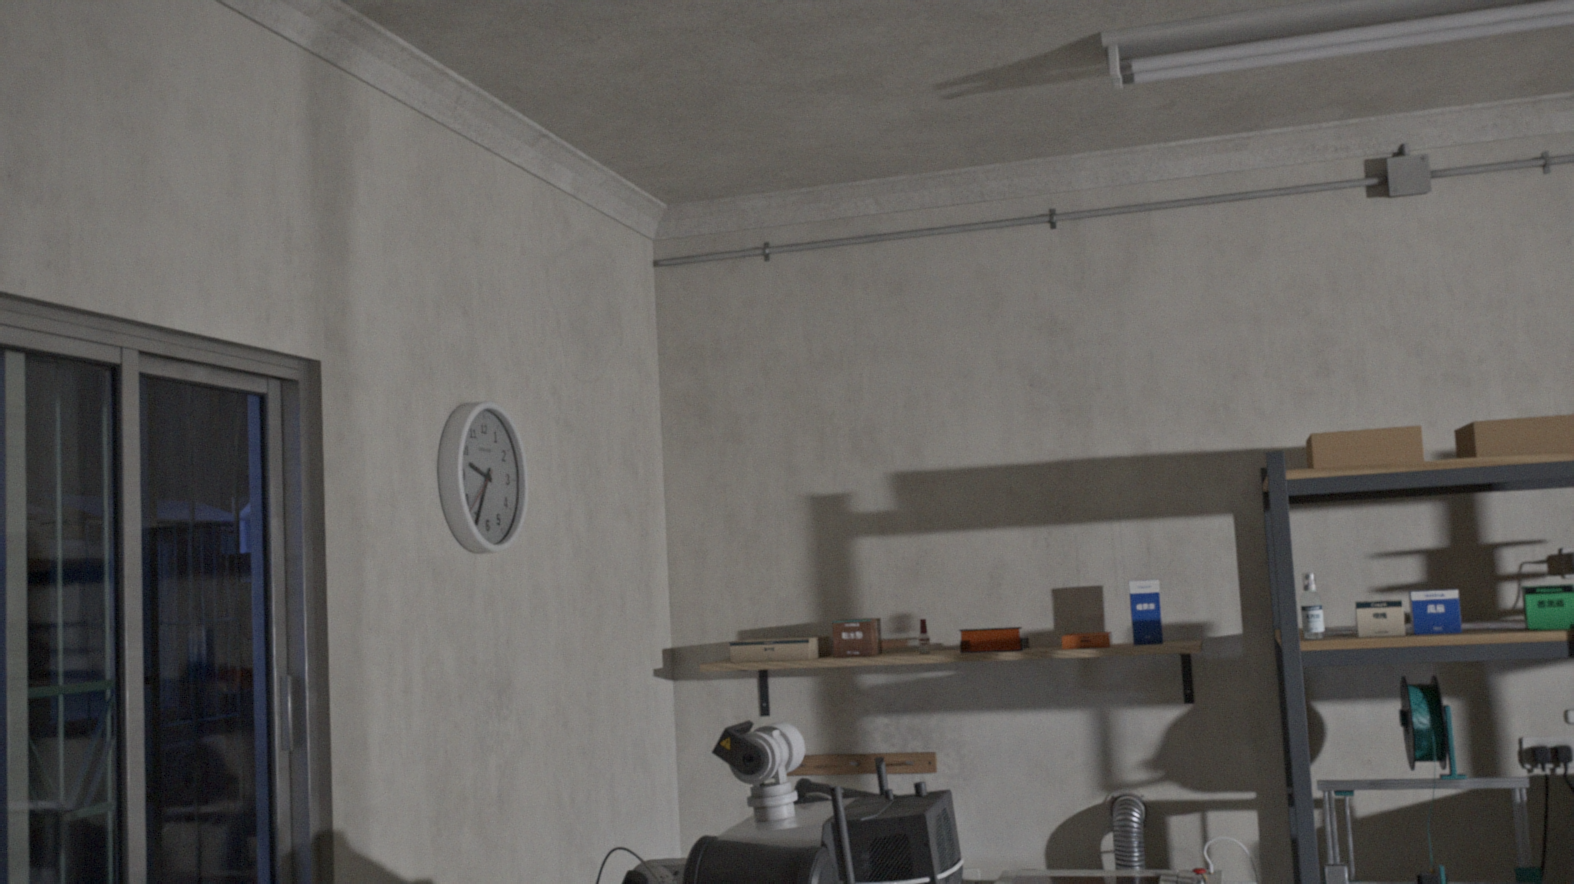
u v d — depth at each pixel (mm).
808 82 3124
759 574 3990
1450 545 3539
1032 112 3412
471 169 3142
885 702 3874
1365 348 3621
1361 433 3077
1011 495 3825
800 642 3751
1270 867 3595
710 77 3061
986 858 3777
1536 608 3004
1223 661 3658
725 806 3969
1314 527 3623
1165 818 3668
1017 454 3829
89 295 2041
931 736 3836
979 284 3887
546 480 3376
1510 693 3482
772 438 4007
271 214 2455
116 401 2130
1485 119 3553
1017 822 3762
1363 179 3634
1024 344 3844
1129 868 3567
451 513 2916
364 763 2592
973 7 2758
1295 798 3019
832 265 3997
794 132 3467
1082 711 3739
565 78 3021
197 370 2340
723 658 4000
